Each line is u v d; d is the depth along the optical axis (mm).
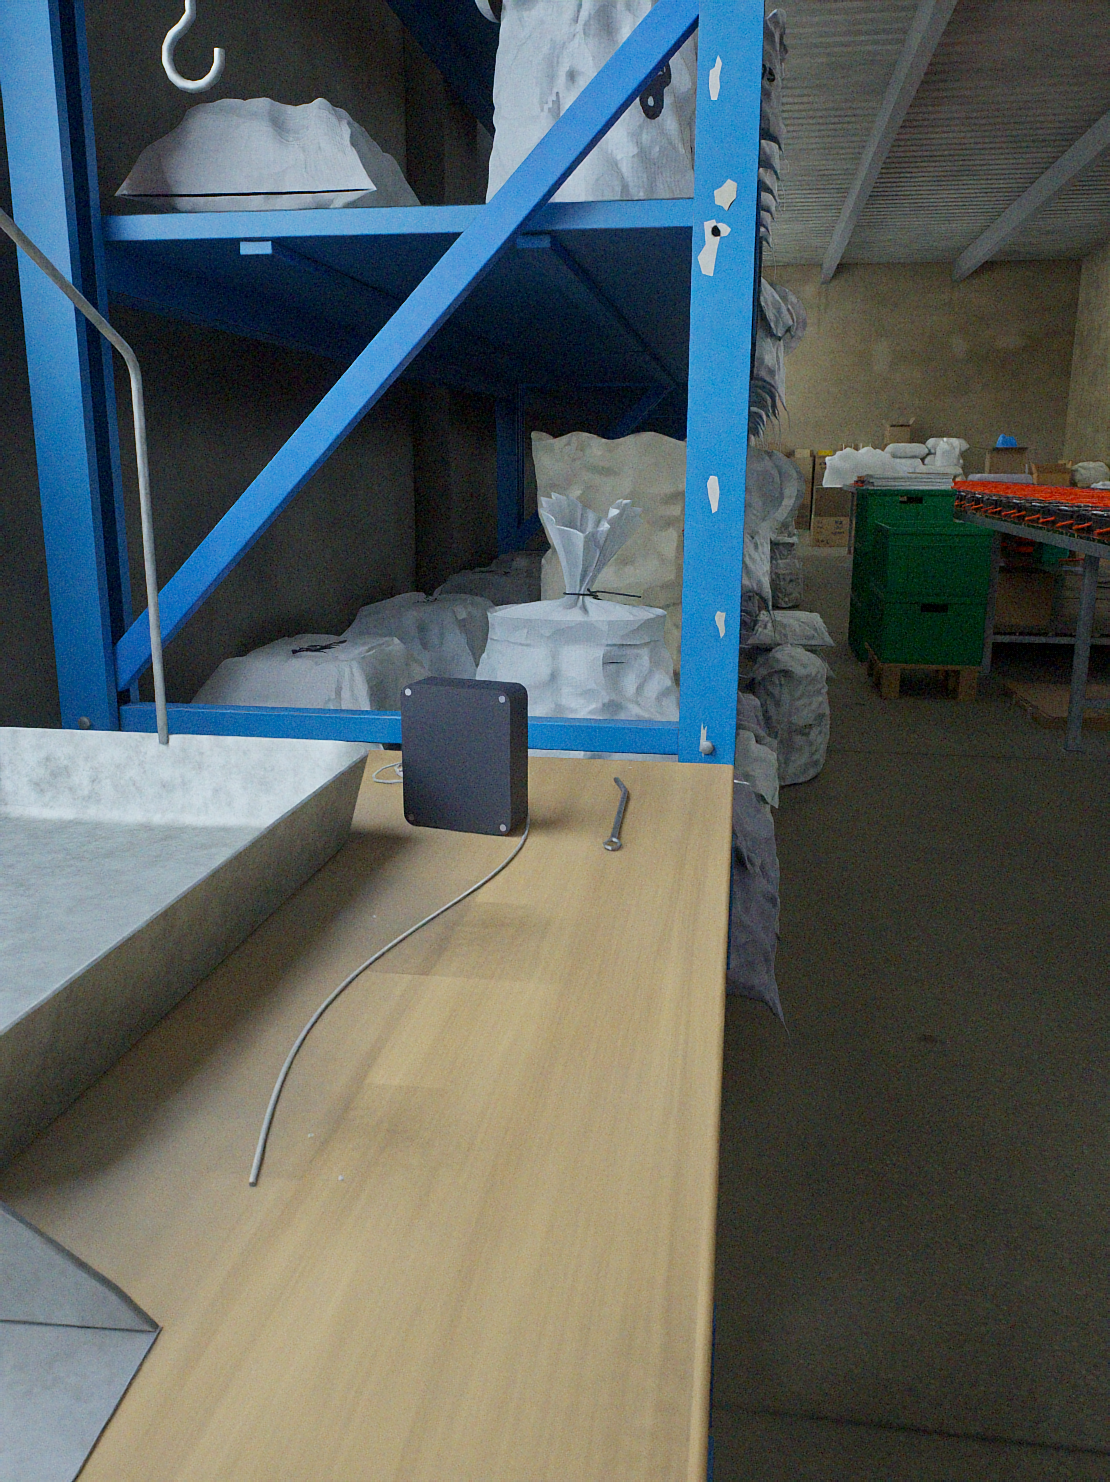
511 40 1047
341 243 1017
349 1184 361
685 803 766
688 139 1063
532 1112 401
